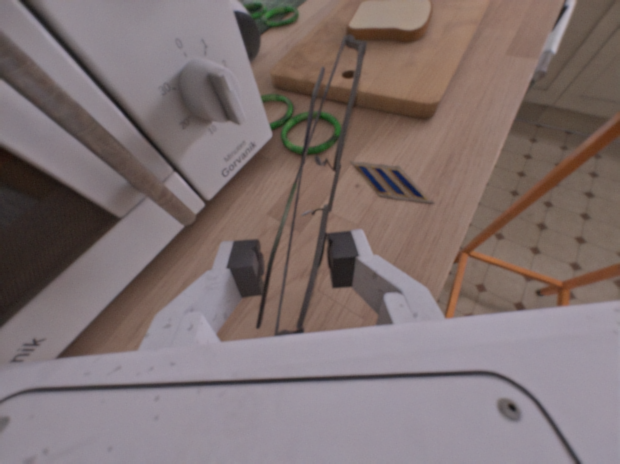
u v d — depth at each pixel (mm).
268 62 363
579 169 1224
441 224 193
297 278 187
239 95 170
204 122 179
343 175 232
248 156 235
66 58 108
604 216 1087
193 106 157
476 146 228
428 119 255
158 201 133
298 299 178
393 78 267
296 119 275
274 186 237
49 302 146
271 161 255
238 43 173
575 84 1150
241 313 179
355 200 216
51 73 106
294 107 298
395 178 222
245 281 83
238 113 163
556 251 1039
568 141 1320
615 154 1240
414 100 244
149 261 194
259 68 358
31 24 96
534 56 285
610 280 957
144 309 191
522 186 1219
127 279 184
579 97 1178
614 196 1128
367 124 264
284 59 321
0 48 69
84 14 106
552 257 1029
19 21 93
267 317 175
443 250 182
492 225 772
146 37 128
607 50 1017
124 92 131
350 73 290
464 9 323
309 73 295
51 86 81
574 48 1069
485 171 213
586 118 1269
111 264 168
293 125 278
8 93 99
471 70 288
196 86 146
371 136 254
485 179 209
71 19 104
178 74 149
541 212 1137
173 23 135
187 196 196
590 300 932
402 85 258
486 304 973
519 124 1429
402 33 295
